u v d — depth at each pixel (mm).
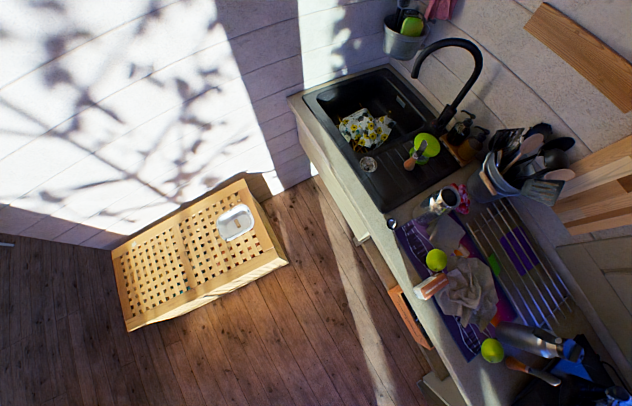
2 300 1371
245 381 1241
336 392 1216
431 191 727
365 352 1304
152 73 521
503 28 467
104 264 1506
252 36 581
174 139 763
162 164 832
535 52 430
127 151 678
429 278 603
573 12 328
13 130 407
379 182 738
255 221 1114
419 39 630
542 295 570
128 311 946
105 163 660
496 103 600
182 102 654
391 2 669
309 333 1357
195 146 858
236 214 1109
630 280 392
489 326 565
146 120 628
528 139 484
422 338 1010
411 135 800
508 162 629
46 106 417
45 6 288
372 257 1348
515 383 501
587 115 390
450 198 528
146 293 981
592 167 407
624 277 404
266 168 1314
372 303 1419
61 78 394
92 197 741
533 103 495
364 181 735
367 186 728
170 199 1056
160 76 538
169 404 1168
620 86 308
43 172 539
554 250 603
